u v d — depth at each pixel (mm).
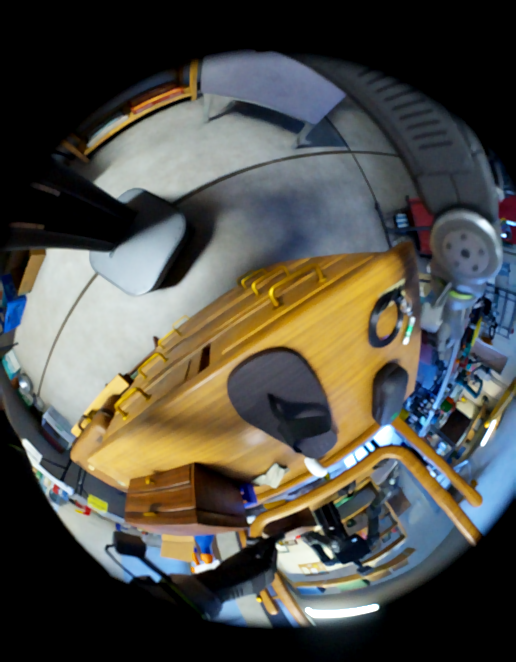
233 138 543
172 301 853
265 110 448
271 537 102
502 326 1632
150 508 135
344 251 1060
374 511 186
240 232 831
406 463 229
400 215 955
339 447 345
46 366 551
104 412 345
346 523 192
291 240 931
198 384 170
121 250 477
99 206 228
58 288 487
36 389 486
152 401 219
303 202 851
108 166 325
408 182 948
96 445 301
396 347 263
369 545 122
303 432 167
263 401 186
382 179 888
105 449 155
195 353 294
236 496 235
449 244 65
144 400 242
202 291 891
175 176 569
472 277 64
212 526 131
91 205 194
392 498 189
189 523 117
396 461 248
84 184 114
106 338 763
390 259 188
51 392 606
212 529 142
